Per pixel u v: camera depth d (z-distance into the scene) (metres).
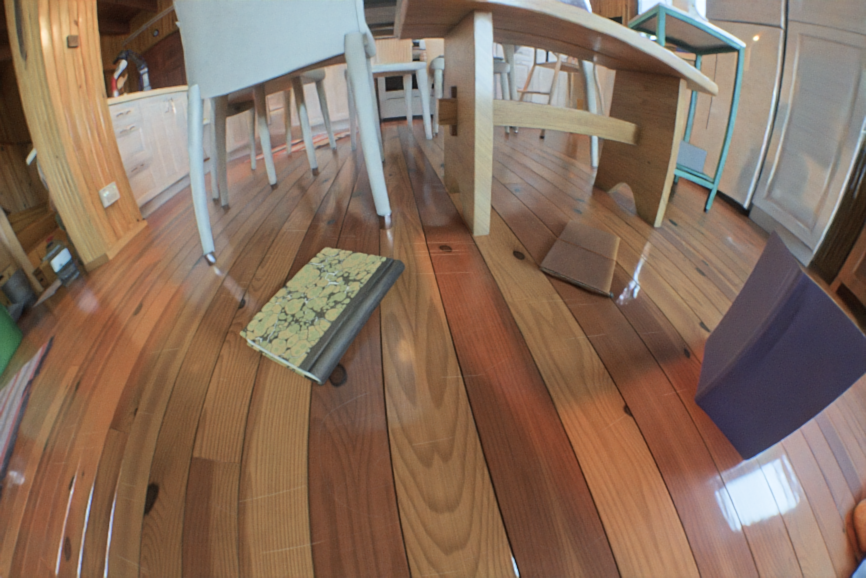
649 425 0.220
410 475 0.205
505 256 0.459
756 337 0.146
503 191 0.695
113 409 0.171
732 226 0.694
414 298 0.382
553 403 0.259
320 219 0.592
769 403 0.125
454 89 0.437
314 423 0.238
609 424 0.230
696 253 0.495
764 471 0.118
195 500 0.138
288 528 0.149
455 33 0.362
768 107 0.450
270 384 0.268
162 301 0.376
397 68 1.030
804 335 0.090
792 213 0.532
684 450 0.186
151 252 0.574
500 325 0.343
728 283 0.404
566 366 0.291
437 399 0.267
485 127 0.391
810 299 0.083
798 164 0.412
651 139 0.505
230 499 0.154
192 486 0.149
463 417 0.251
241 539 0.126
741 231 0.671
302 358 0.272
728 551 0.074
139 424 0.176
